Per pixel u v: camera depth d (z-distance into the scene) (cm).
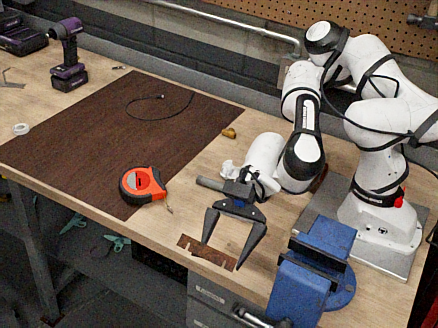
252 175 110.2
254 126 169.5
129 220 128.5
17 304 208.0
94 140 156.2
